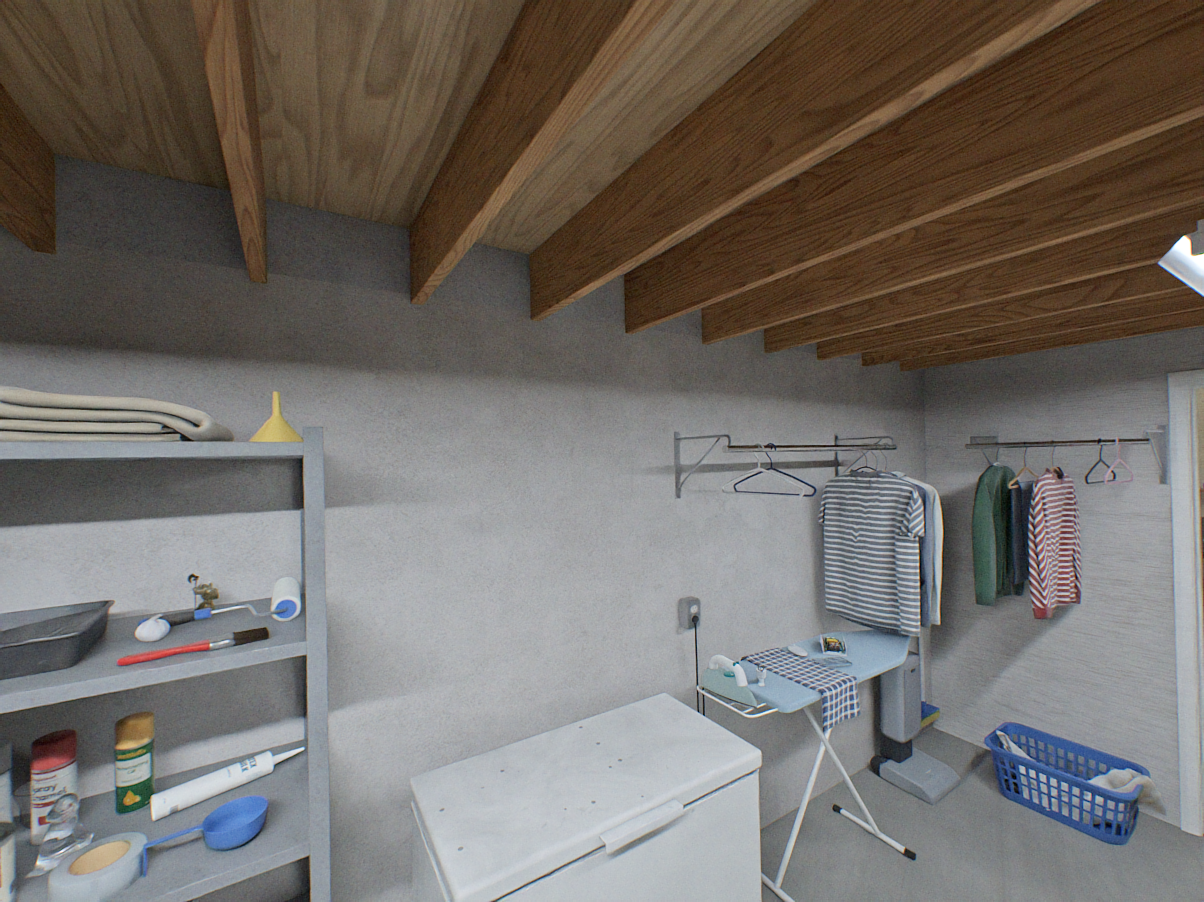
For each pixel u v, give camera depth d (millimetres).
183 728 1274
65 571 1167
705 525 2224
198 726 1289
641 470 2045
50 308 1162
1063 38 871
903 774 2634
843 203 1218
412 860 1431
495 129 925
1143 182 1077
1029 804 2468
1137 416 2432
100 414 928
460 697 1643
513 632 1743
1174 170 1039
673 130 1122
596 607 1921
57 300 1168
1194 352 2276
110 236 1218
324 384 1453
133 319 1237
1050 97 887
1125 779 2344
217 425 1043
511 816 1285
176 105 1024
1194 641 2284
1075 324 2097
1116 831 2311
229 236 1342
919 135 1070
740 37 886
